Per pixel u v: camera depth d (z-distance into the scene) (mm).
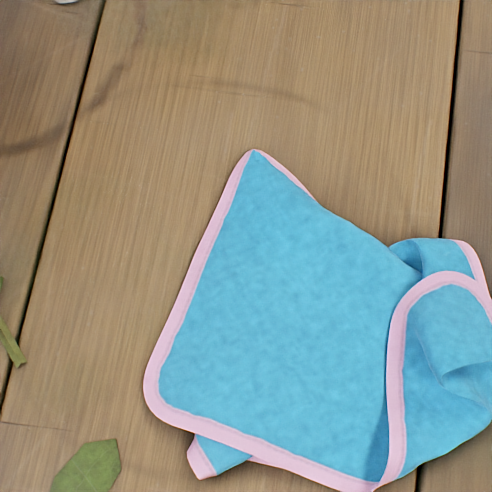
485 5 481
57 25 478
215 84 465
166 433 402
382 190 443
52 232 437
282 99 462
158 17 479
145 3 483
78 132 456
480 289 406
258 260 420
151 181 446
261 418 392
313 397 396
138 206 441
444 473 396
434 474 395
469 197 442
